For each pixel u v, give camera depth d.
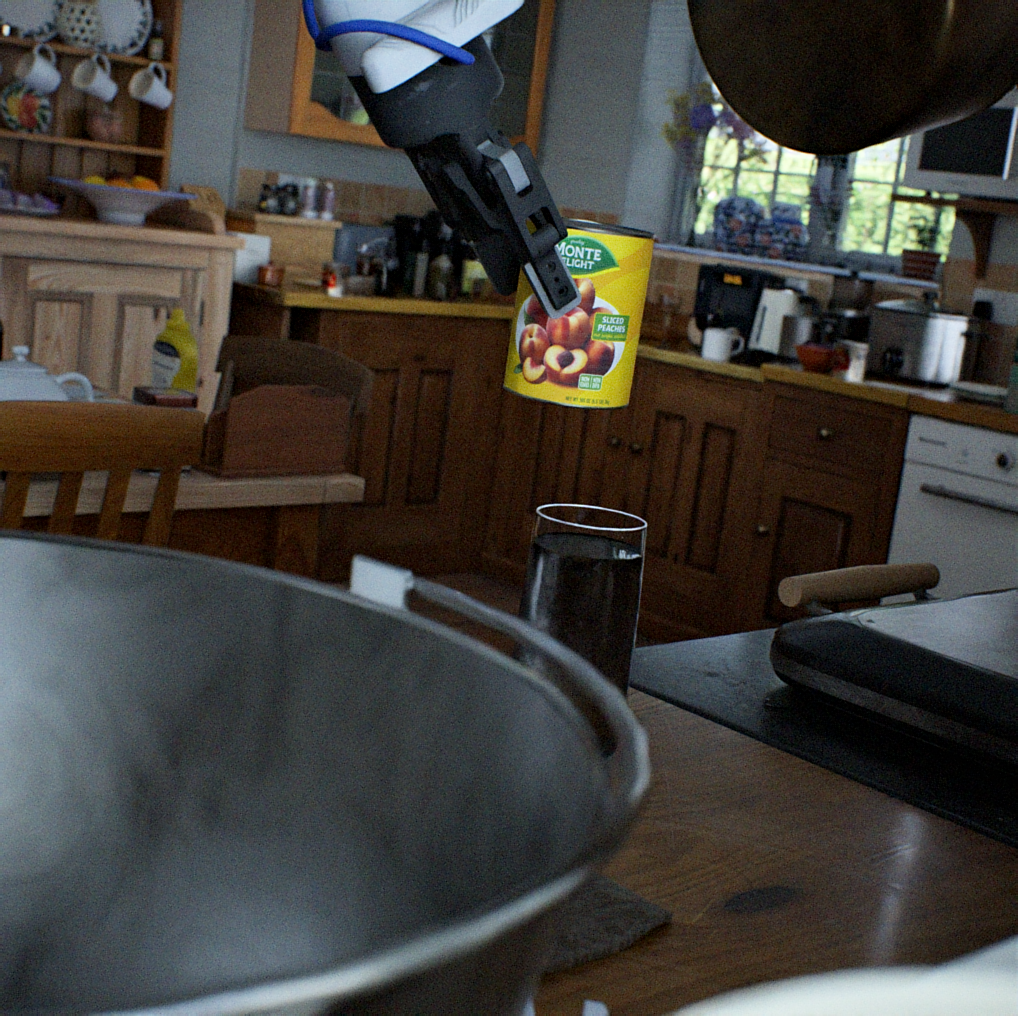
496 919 0.259
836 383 4.075
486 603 4.918
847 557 4.091
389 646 0.468
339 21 0.838
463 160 0.876
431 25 0.802
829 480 4.124
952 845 0.860
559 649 0.418
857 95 0.748
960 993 0.163
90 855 0.501
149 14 4.814
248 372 3.022
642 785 0.327
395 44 0.798
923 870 0.821
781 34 0.770
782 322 4.459
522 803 0.406
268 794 0.486
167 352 2.730
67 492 1.998
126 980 0.498
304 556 2.472
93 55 4.575
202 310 4.560
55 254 4.238
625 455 4.826
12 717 0.502
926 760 0.998
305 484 2.403
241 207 5.183
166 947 0.495
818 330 4.578
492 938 0.258
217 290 4.584
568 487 5.009
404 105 0.855
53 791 0.502
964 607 1.190
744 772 0.934
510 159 0.844
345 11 0.833
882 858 0.830
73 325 4.326
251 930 0.484
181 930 0.494
